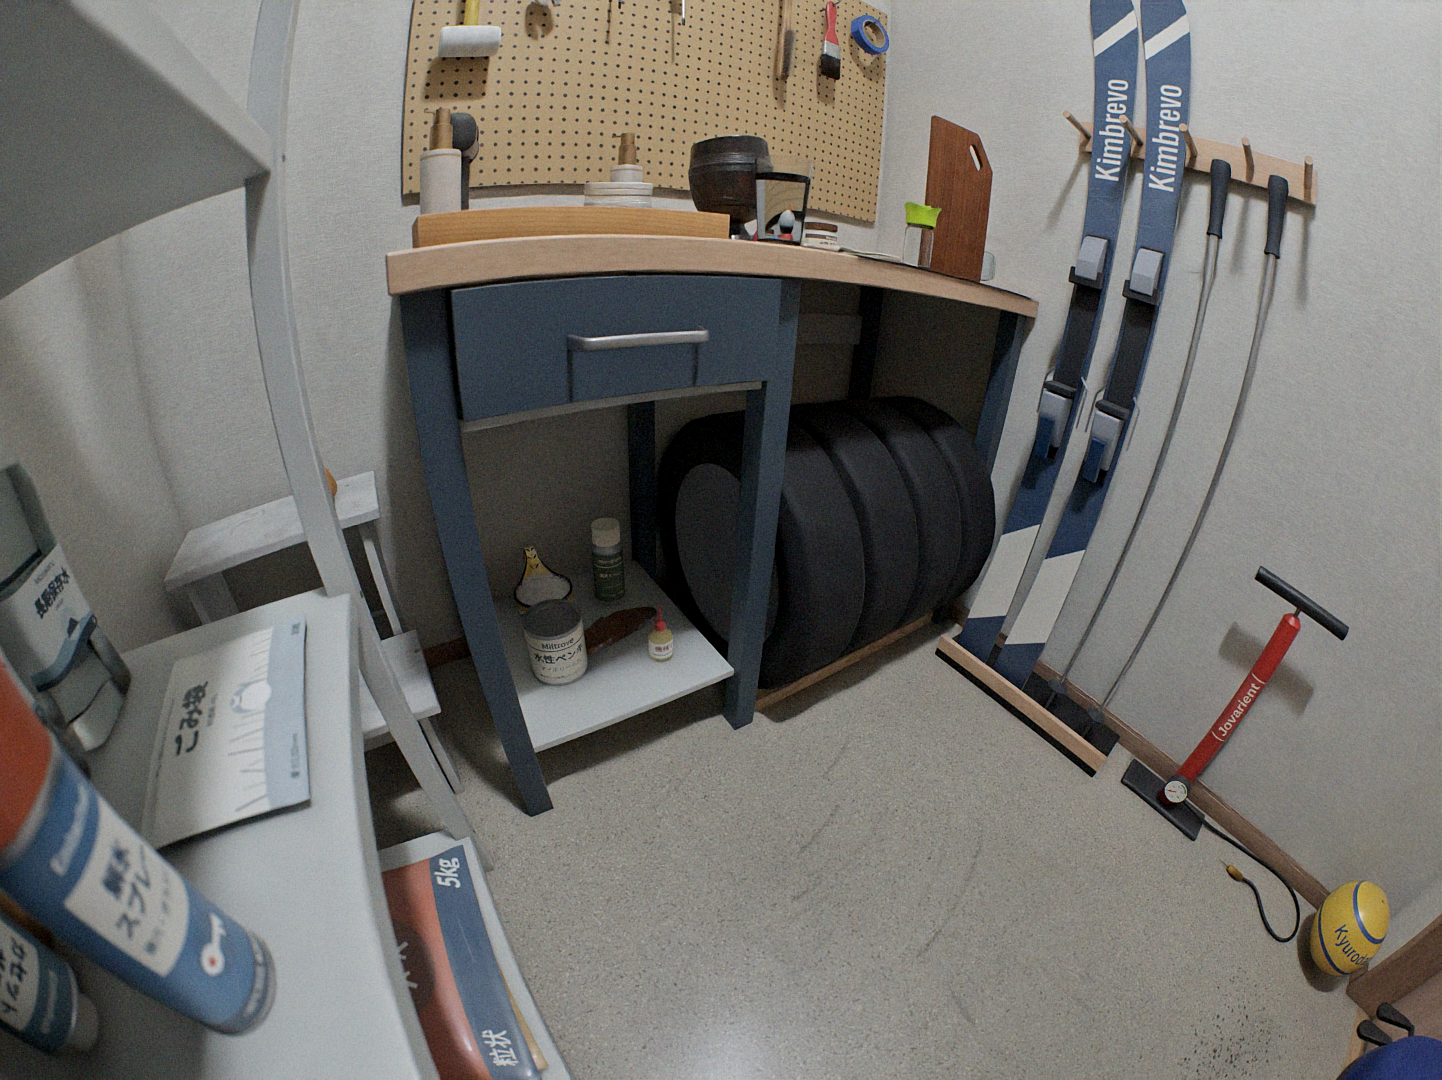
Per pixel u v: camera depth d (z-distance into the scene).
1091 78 0.558
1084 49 0.529
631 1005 0.556
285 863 0.195
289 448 0.325
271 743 0.242
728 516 1.005
